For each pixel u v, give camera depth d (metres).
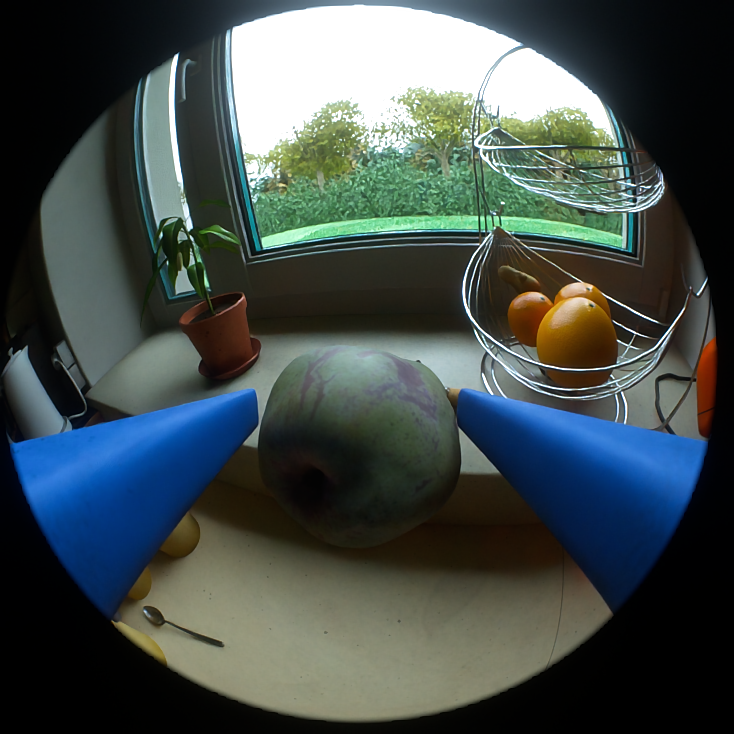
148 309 0.676
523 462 0.055
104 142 0.335
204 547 0.305
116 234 0.516
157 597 0.220
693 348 0.230
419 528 0.311
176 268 0.322
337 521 0.075
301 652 0.186
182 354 0.531
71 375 0.438
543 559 0.231
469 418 0.090
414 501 0.074
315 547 0.307
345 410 0.076
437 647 0.177
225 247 0.404
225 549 0.305
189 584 0.251
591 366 0.193
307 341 0.484
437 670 0.150
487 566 0.248
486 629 0.181
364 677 0.155
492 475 0.232
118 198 0.483
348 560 0.288
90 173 0.348
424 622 0.208
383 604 0.235
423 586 0.247
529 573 0.223
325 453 0.074
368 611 0.230
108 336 0.546
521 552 0.249
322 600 0.246
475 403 0.086
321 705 0.115
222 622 0.211
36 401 0.290
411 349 0.418
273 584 0.264
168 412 0.056
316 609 0.236
